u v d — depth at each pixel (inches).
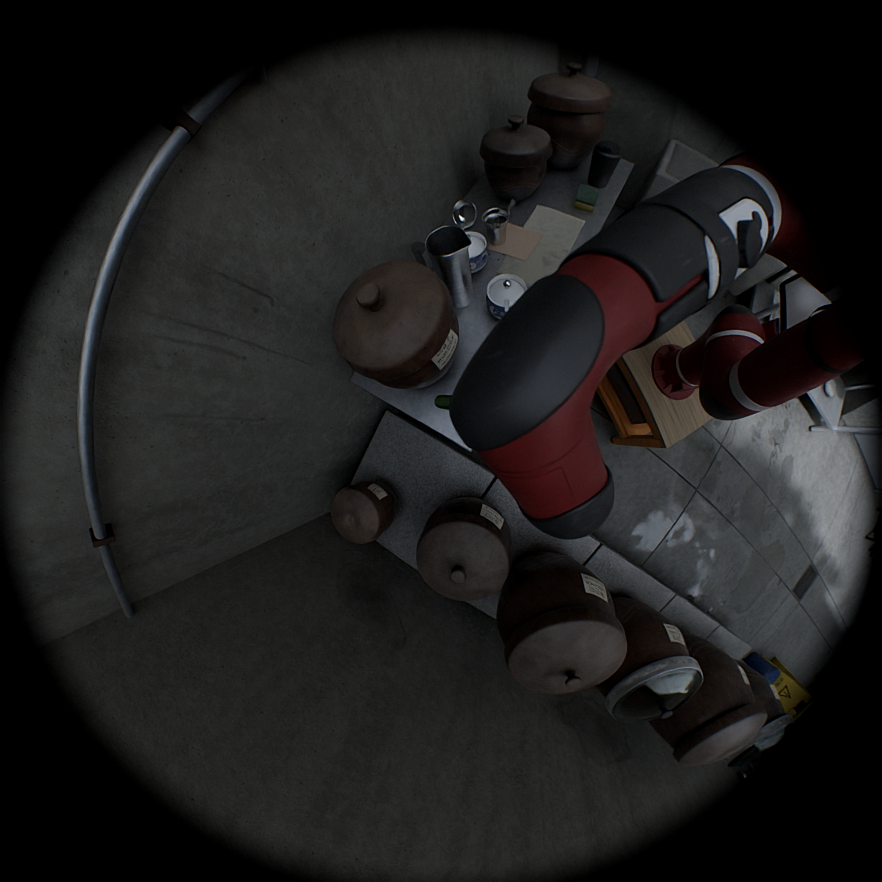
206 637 13.91
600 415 37.67
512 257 18.81
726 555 30.69
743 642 21.45
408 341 12.78
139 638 9.04
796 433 21.21
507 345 3.85
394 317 12.26
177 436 11.98
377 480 40.46
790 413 21.54
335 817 6.06
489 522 23.54
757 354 5.90
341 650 21.76
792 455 22.23
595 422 38.11
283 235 10.48
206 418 13.77
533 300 3.63
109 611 8.14
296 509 33.34
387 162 11.06
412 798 9.40
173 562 14.95
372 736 14.14
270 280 12.16
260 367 16.10
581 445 4.48
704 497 32.33
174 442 11.92
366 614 28.50
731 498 29.84
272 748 9.16
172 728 5.71
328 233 13.03
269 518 27.92
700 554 33.11
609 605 19.30
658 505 35.82
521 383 3.73
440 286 12.10
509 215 15.21
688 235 1.98
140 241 3.91
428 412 23.55
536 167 12.08
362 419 37.17
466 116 10.32
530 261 18.38
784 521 23.87
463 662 27.83
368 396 34.71
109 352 5.45
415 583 39.74
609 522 39.24
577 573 22.46
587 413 4.13
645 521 36.93
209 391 12.97
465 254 13.86
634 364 22.65
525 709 22.76
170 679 8.61
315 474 33.40
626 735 19.47
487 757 15.06
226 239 7.73
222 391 14.01
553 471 4.75
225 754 6.68
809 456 19.69
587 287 2.93
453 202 20.31
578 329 3.10
